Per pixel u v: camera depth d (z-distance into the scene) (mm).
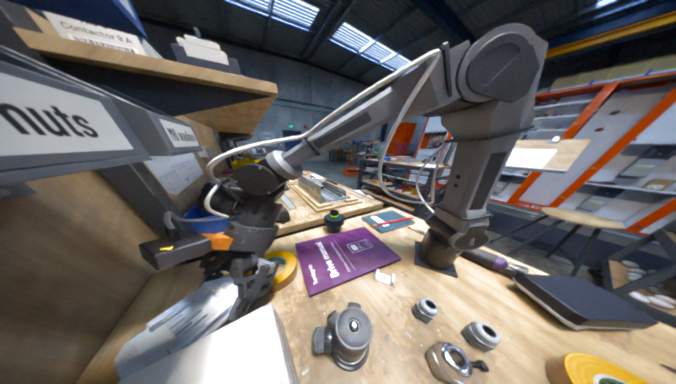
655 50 4546
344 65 6093
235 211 216
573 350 181
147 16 3846
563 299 202
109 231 226
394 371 160
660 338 194
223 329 140
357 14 3843
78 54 168
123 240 242
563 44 3926
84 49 168
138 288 242
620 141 1564
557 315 199
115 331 189
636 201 1722
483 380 156
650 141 1454
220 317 187
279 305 224
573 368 149
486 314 218
